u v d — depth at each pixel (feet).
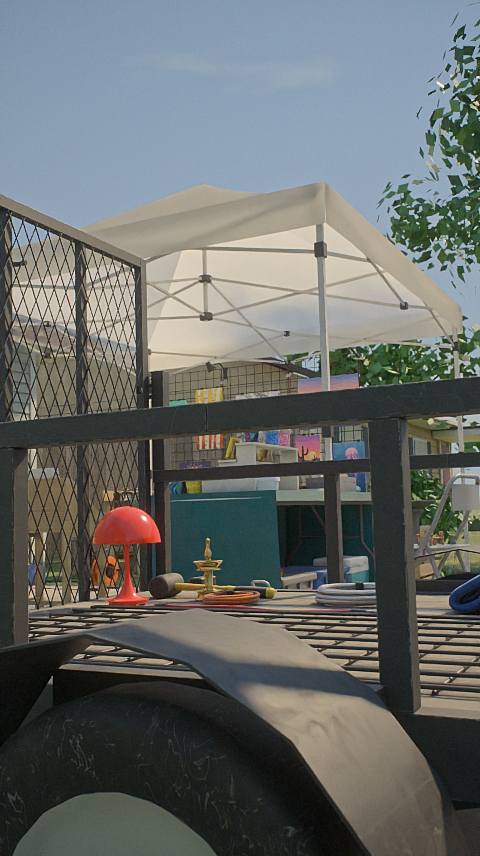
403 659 2.769
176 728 2.455
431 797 2.451
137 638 2.462
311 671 2.610
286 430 14.890
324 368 12.544
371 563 18.184
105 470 40.110
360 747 2.360
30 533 16.400
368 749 2.385
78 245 7.198
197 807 2.393
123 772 2.515
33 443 3.551
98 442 3.470
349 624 4.765
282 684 2.420
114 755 2.521
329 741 2.258
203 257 18.962
